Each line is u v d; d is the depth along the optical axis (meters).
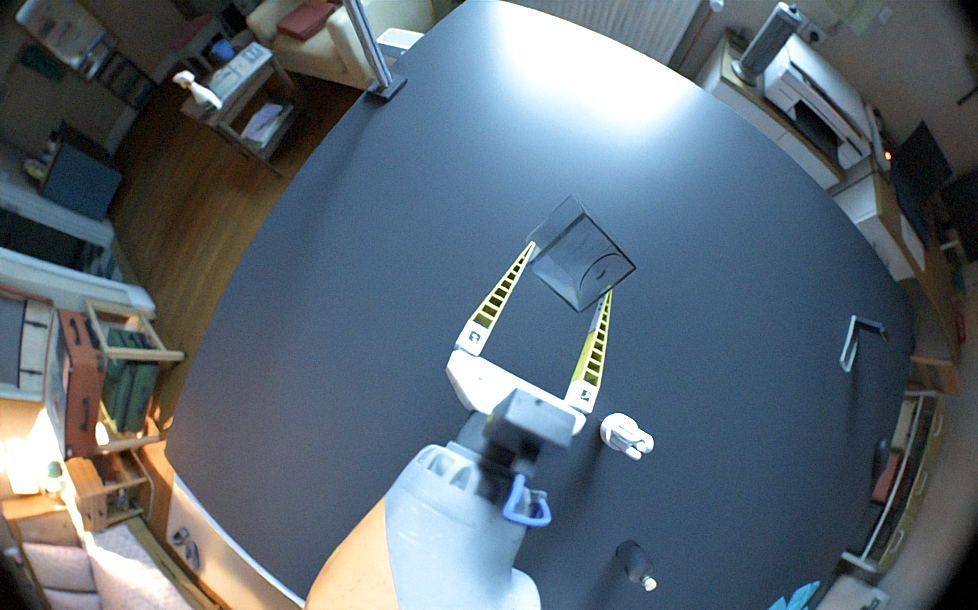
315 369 0.433
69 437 0.489
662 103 0.494
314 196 0.489
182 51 1.258
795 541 0.305
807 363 0.383
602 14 0.953
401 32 0.924
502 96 0.508
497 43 0.539
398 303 0.446
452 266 0.452
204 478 0.400
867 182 0.498
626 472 0.381
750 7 0.603
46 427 0.514
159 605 0.543
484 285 0.444
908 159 0.375
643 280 0.433
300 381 0.430
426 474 0.182
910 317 0.357
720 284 0.424
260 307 0.457
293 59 1.070
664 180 0.462
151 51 1.475
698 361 0.404
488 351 0.426
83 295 0.777
